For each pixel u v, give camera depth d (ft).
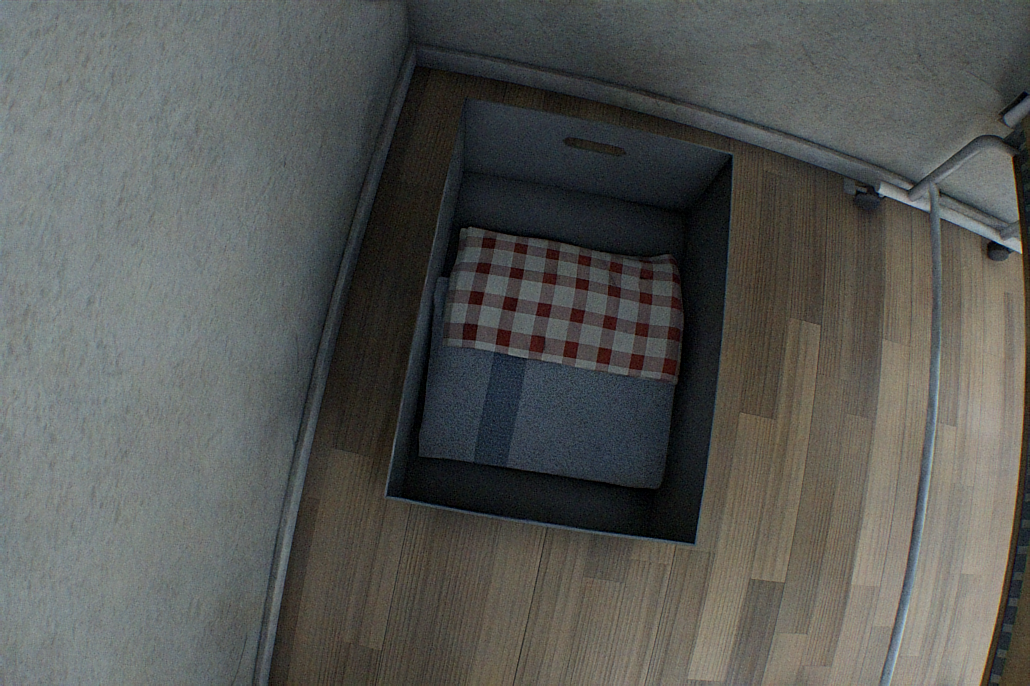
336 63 2.437
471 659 3.191
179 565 1.892
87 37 0.933
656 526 3.230
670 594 3.303
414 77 3.753
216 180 1.682
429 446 3.141
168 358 1.626
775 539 3.382
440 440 3.127
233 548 2.431
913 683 3.251
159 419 1.630
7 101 0.779
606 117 3.771
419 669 3.166
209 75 1.461
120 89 1.100
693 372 3.121
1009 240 3.526
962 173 3.389
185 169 1.485
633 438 3.150
